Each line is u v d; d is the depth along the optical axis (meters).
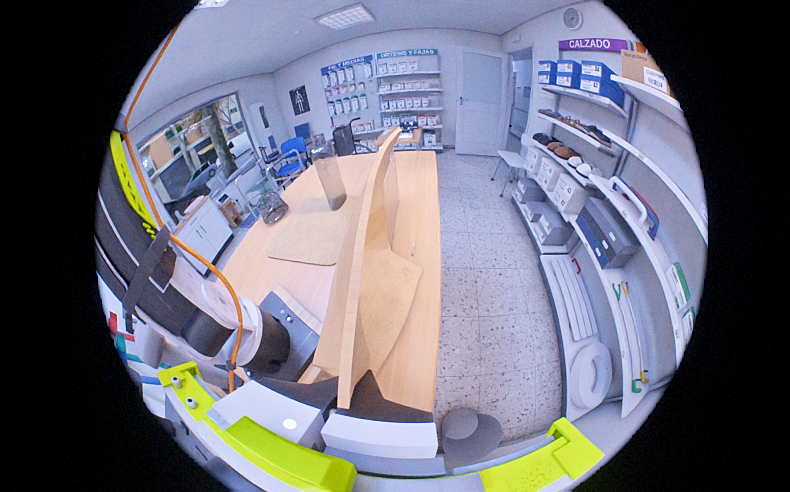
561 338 0.739
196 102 0.817
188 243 1.087
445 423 0.515
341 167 0.649
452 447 0.396
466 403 0.657
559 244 1.176
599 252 0.566
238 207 2.250
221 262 1.577
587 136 0.572
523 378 0.677
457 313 1.084
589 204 0.652
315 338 0.194
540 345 0.795
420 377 0.177
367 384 0.071
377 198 0.222
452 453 0.334
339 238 0.360
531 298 1.053
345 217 0.409
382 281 0.264
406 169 0.570
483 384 0.722
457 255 1.425
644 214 0.245
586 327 0.633
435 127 2.716
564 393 0.466
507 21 0.825
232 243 1.828
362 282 0.247
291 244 0.361
